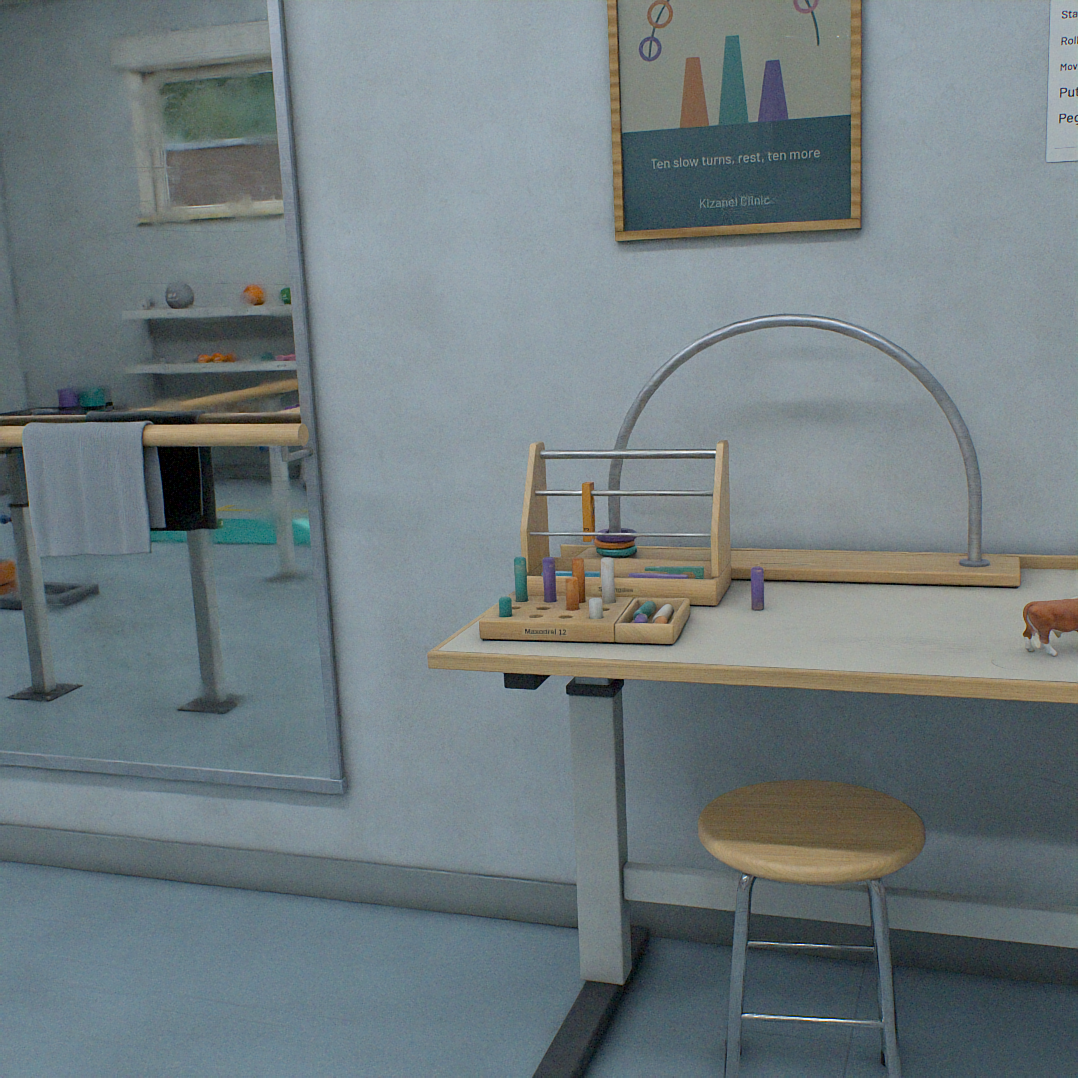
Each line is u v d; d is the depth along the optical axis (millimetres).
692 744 2537
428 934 2686
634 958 2478
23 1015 2457
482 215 2457
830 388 2322
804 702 2451
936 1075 2150
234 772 2854
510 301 2473
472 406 2539
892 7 2168
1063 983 2392
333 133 2516
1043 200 2156
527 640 1947
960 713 2365
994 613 1979
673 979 2475
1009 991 2382
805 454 2359
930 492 2304
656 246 2367
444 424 2564
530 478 2199
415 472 2604
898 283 2251
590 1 2318
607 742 2290
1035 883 2384
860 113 2200
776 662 1791
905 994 2388
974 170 2179
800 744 2469
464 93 2421
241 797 2891
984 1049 2213
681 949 2581
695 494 2137
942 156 2190
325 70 2496
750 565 2254
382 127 2483
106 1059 2305
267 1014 2422
